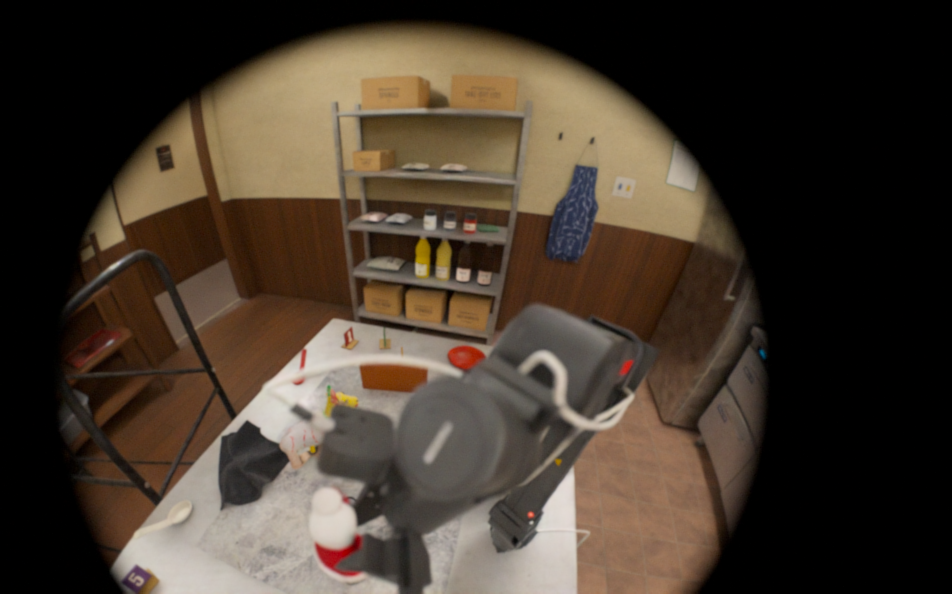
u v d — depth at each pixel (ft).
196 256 12.479
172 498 2.124
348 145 7.130
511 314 8.659
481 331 8.085
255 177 8.308
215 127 7.542
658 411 6.597
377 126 6.686
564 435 0.612
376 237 8.459
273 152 7.711
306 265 9.722
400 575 0.687
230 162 8.197
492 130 6.102
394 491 0.770
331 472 0.652
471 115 5.688
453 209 7.408
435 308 8.127
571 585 1.726
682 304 6.134
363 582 1.760
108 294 6.155
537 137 5.926
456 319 8.129
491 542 1.950
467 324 8.122
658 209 5.952
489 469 0.453
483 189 6.920
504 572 1.806
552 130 5.752
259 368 7.726
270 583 1.731
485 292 7.239
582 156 5.871
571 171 6.120
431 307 8.142
